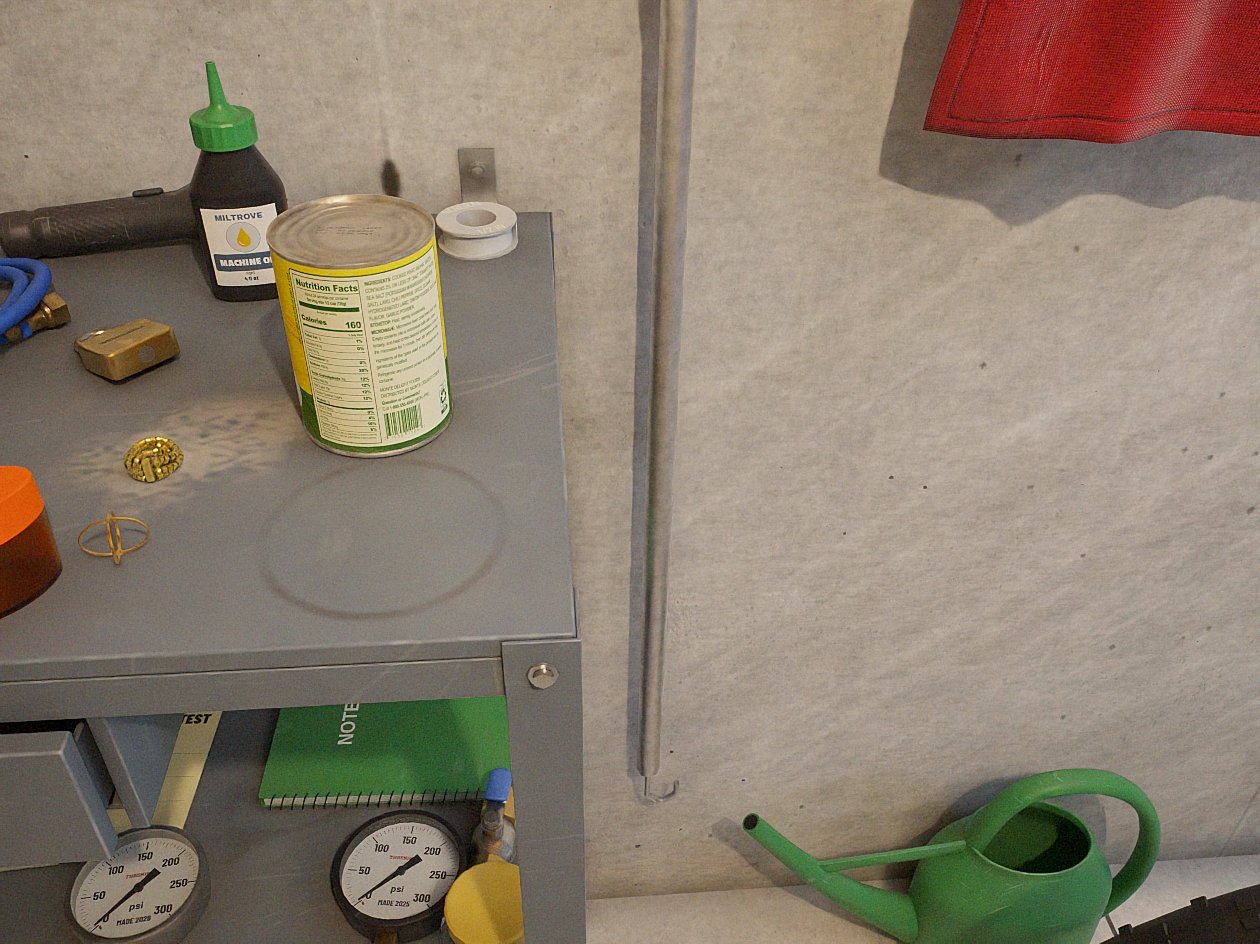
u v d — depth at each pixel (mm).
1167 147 784
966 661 1101
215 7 676
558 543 481
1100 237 823
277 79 705
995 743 1186
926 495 964
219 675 435
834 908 1300
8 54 682
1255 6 644
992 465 949
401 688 448
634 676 1074
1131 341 883
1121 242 827
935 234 810
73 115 708
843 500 959
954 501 971
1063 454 949
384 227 502
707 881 1301
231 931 769
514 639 437
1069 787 1083
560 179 761
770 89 735
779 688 1103
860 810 1240
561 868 531
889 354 871
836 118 751
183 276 674
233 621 440
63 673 427
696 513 954
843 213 794
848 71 732
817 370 875
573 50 709
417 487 511
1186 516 1005
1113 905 1224
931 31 721
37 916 776
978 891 1132
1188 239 831
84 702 438
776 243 804
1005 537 1002
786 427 906
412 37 696
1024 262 831
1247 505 1003
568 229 784
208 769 878
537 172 756
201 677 435
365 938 766
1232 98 679
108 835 476
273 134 726
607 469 917
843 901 1168
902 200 792
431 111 725
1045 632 1085
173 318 633
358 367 496
